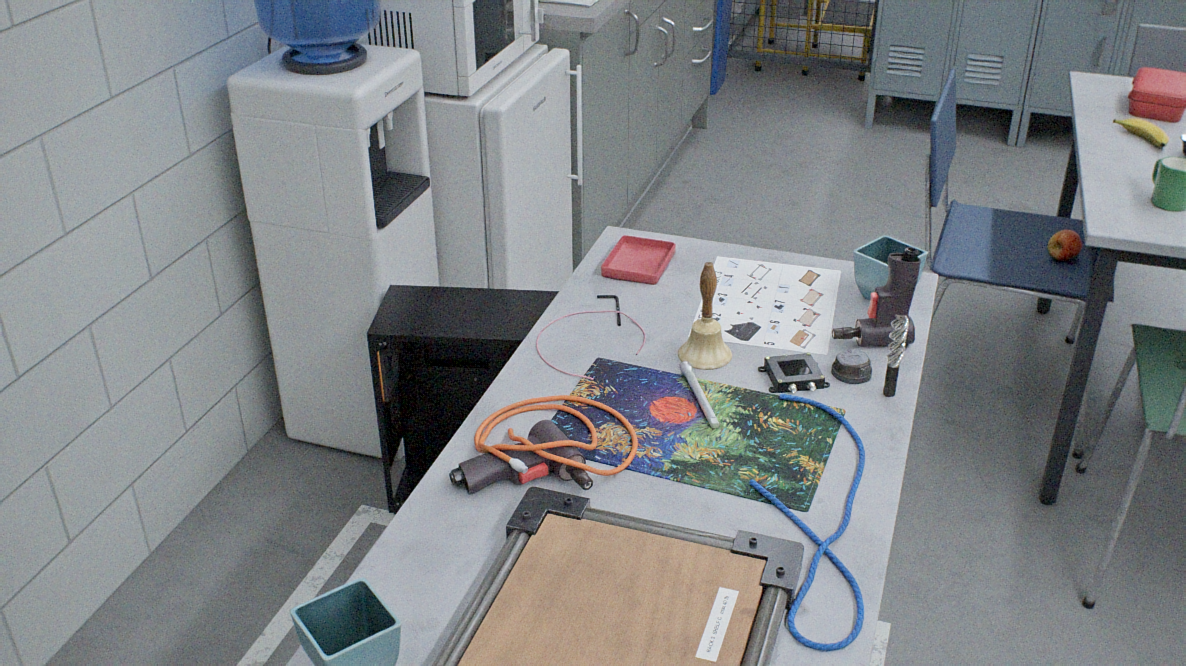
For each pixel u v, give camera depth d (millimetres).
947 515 2767
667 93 4133
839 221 4118
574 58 3169
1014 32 4487
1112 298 2767
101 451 2433
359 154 2490
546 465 1516
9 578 2229
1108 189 2575
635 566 1350
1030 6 4421
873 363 1770
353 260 2639
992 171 4493
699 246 2100
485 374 2753
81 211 2260
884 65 4713
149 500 2618
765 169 4506
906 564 2624
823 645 1273
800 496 1498
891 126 4890
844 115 4998
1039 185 4383
